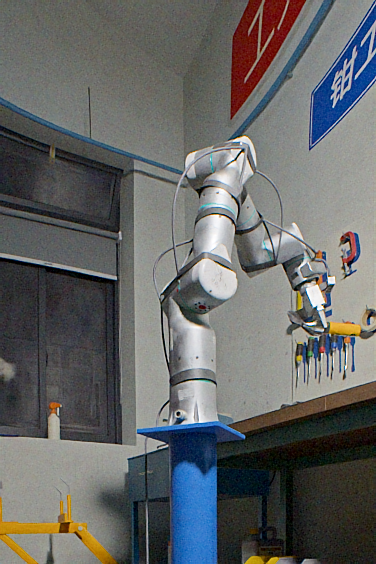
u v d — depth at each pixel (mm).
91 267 3593
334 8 2559
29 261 3377
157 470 3049
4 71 3092
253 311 3127
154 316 3646
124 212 3659
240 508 3306
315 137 2608
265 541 2603
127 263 3643
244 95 3062
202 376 1377
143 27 3408
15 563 3262
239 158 1345
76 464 3423
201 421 1374
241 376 3251
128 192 3596
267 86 2920
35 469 3296
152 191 3591
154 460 3075
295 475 2879
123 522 3602
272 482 3041
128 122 3477
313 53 2643
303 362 2767
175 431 1369
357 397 1572
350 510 2564
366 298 2394
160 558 3754
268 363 3034
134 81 3487
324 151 2569
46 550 3352
